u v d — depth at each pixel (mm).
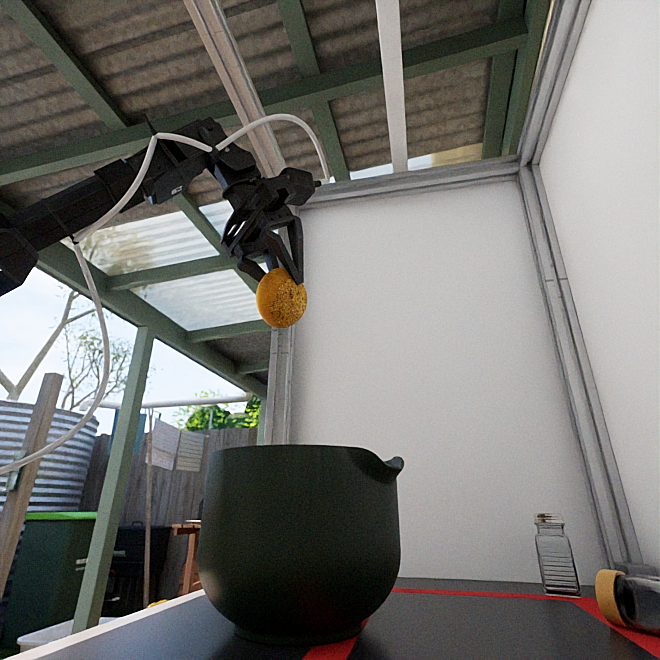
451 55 1357
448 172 975
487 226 932
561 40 683
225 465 382
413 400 814
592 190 673
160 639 362
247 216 526
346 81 1428
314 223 1039
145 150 485
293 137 1771
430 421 791
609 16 585
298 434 835
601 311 675
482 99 1673
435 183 975
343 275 961
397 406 816
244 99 780
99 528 2365
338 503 352
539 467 723
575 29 668
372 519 364
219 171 513
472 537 703
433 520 725
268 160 925
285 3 1275
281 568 328
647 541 596
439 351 842
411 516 735
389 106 836
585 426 698
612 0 575
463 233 938
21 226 424
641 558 615
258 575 329
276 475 355
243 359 4130
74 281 2317
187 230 2302
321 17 1370
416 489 750
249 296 2996
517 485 719
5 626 3218
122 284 2510
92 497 4946
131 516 4737
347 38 1431
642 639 373
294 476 354
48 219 438
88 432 4491
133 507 4773
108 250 2422
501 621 425
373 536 359
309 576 327
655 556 579
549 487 708
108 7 1306
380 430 804
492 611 467
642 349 564
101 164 1860
